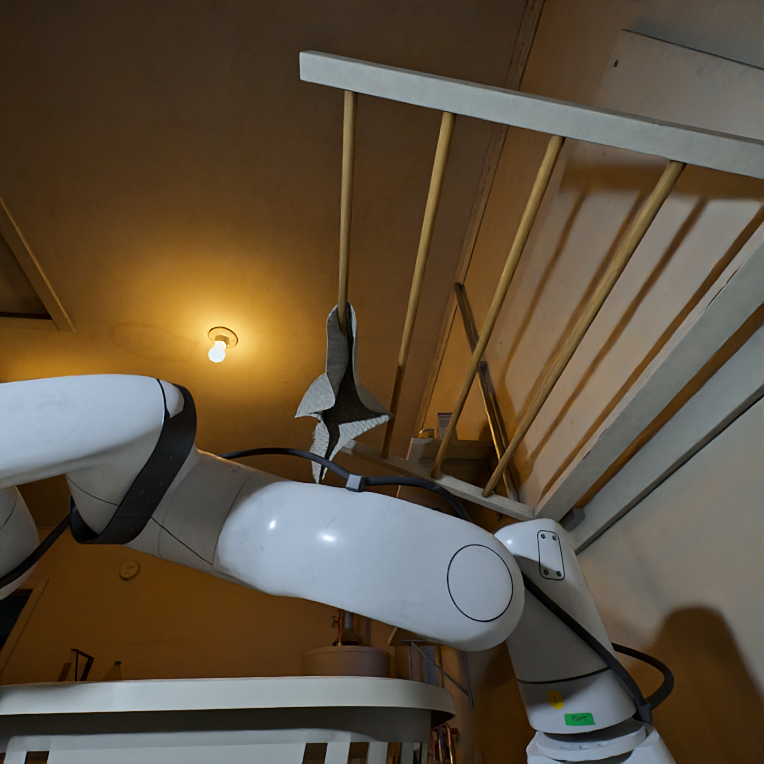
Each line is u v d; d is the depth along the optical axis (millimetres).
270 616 2759
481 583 249
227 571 293
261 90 1110
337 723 264
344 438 579
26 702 247
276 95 1119
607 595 632
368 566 248
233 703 251
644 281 568
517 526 327
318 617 2785
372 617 243
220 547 287
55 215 1341
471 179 1292
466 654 1271
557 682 277
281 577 271
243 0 980
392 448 2360
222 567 292
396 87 370
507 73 1096
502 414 1090
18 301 1577
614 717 264
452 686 1396
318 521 273
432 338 1765
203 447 2307
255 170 1257
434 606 242
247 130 1178
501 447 1032
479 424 1269
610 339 634
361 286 1567
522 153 1053
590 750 258
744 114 434
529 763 283
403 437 2285
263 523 291
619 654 599
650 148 334
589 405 679
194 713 261
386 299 1613
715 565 455
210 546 288
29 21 998
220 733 257
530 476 910
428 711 314
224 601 2793
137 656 2534
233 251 1449
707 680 457
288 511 293
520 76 1077
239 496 300
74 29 1011
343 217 479
